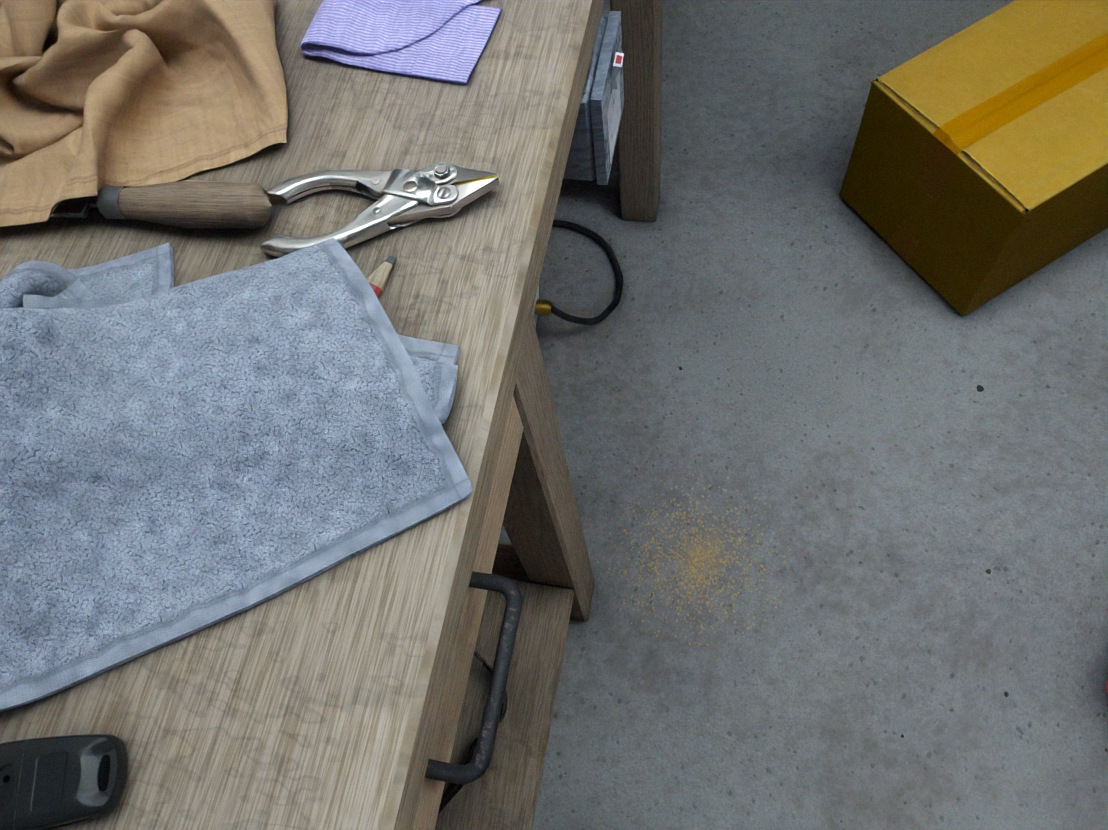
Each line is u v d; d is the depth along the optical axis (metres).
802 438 1.366
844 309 1.459
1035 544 1.254
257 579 0.409
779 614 1.251
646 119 1.354
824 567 1.273
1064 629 1.199
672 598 1.279
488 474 0.450
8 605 0.399
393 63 0.553
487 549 0.574
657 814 1.155
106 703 0.396
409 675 0.386
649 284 1.525
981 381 1.374
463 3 0.567
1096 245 1.458
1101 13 1.309
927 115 1.261
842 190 1.529
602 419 1.420
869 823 1.122
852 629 1.231
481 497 0.441
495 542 0.595
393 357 0.431
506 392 0.467
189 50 0.559
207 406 0.419
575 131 0.613
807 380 1.409
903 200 1.393
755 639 1.240
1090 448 1.306
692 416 1.404
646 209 1.551
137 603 0.410
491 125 0.525
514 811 0.990
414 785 0.385
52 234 0.527
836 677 1.205
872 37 1.721
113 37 0.529
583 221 1.602
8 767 0.373
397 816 0.366
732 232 1.553
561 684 1.243
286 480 0.421
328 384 0.422
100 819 0.374
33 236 0.528
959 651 1.202
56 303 0.426
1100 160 1.198
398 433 0.418
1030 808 1.109
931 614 1.227
